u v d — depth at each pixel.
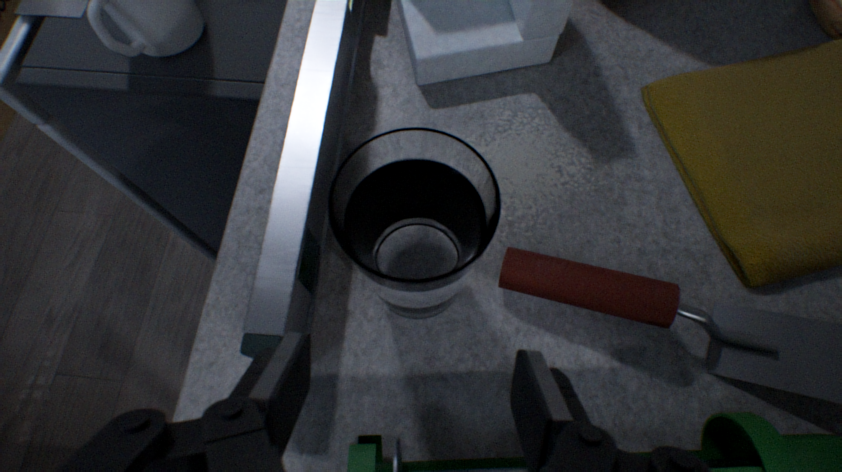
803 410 0.297
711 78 0.376
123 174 0.658
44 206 1.381
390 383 0.306
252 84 0.452
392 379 0.307
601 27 0.413
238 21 0.481
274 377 0.123
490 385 0.305
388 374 0.308
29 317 1.261
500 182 0.358
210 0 0.493
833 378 0.284
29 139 1.466
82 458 0.091
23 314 1.264
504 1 0.381
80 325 1.252
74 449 1.142
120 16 0.416
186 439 0.104
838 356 0.288
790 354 0.296
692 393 0.302
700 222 0.344
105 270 1.307
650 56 0.400
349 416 0.299
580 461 0.100
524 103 0.384
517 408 0.144
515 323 0.319
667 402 0.300
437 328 0.319
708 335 0.315
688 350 0.311
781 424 0.294
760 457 0.238
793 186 0.343
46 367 1.213
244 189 0.359
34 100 0.510
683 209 0.348
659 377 0.305
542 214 0.348
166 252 1.324
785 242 0.319
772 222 0.332
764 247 0.318
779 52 0.400
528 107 0.383
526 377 0.137
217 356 0.314
